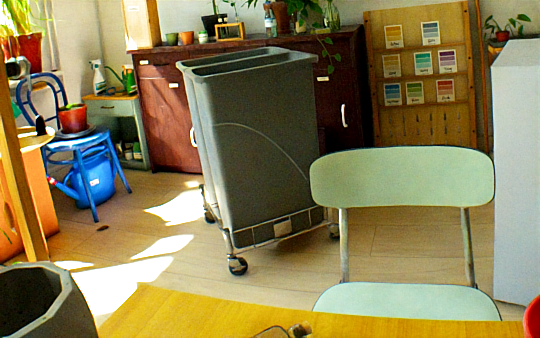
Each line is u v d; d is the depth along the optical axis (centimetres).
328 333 40.8
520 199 113.1
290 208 164.7
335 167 84.0
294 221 165.5
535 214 110.6
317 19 268.7
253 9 281.2
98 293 146.3
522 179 112.5
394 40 245.8
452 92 237.7
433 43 238.8
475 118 233.5
